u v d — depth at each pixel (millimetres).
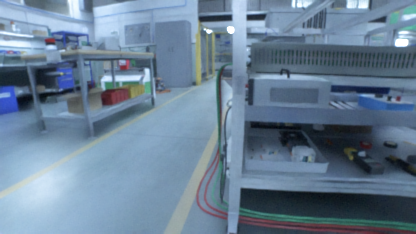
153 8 5481
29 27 3965
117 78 3676
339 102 930
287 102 725
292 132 1020
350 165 727
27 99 4021
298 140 910
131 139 1813
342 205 885
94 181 1132
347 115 606
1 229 752
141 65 5999
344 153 831
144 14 5577
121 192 1042
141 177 1198
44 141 1725
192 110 2883
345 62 999
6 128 2104
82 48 1635
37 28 4143
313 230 753
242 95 623
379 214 808
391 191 597
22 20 3814
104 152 1533
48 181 1100
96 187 1074
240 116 641
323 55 982
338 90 1335
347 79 928
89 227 781
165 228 803
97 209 896
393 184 595
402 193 592
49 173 1189
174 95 4186
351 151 773
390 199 898
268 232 768
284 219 822
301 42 1068
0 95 2738
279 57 1110
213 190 1057
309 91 710
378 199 903
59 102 3724
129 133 1969
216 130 2037
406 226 742
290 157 821
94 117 1833
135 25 5691
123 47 5970
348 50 947
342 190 633
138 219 850
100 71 6348
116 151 1557
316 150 803
